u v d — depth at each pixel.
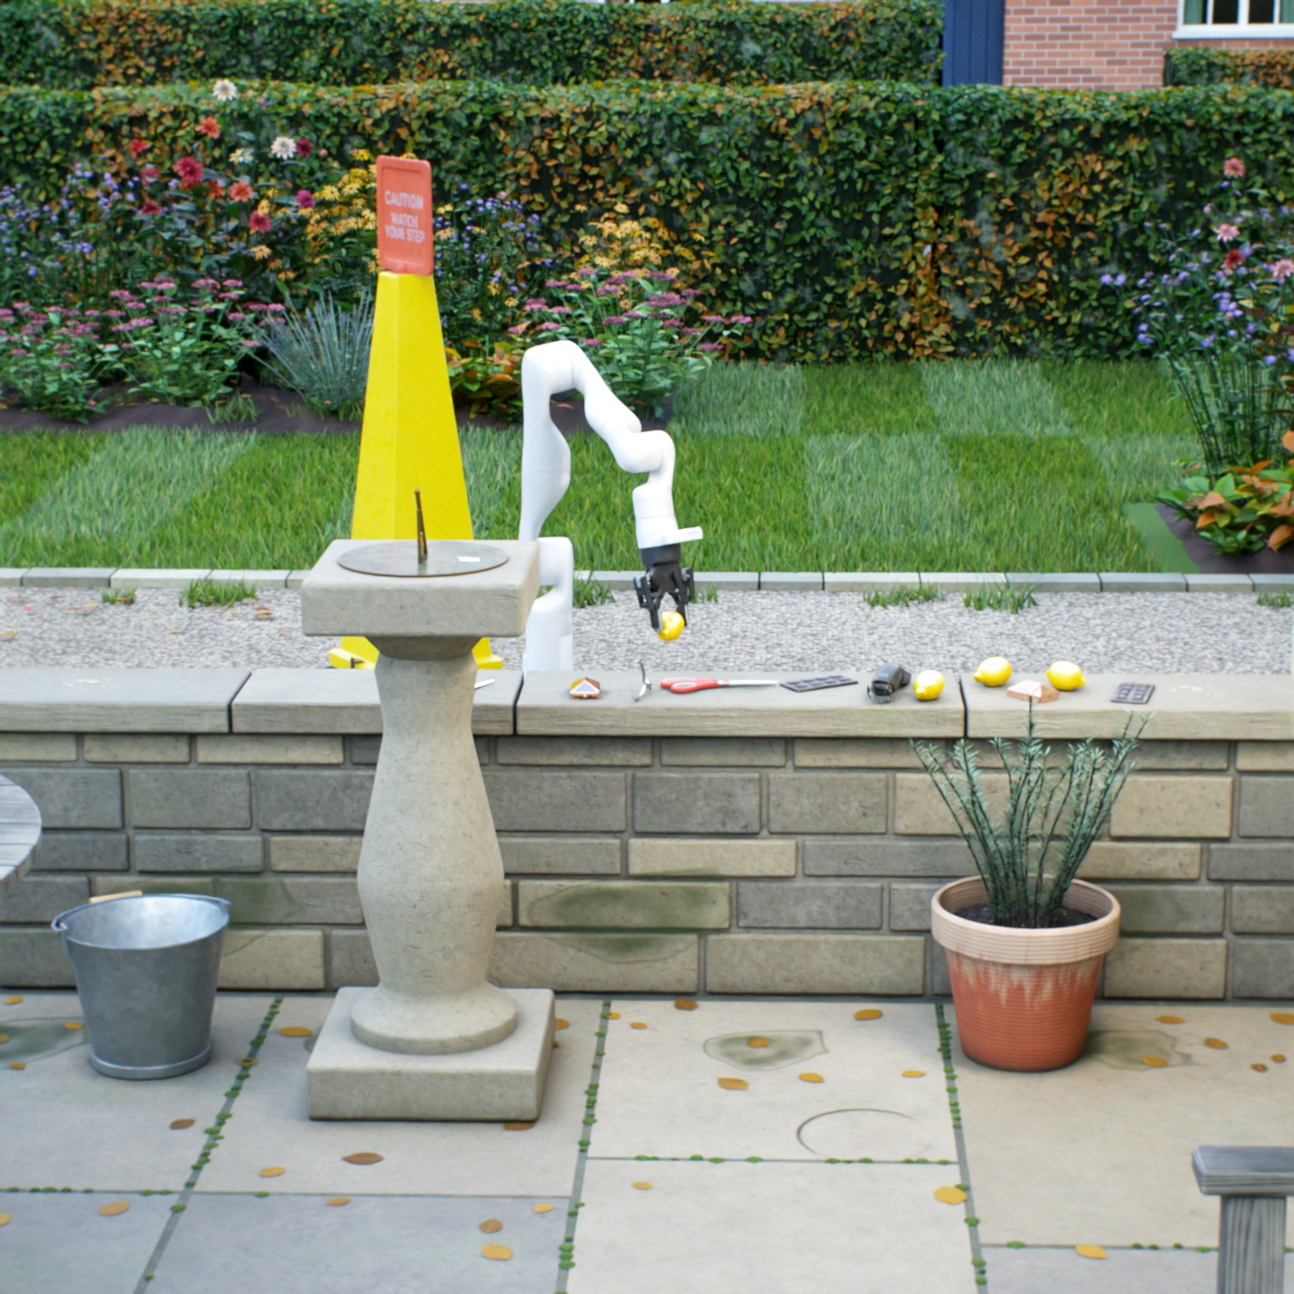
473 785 4.797
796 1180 4.551
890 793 5.250
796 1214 4.429
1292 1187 2.954
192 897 5.128
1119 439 10.625
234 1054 5.084
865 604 8.063
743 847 5.275
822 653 7.510
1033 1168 4.590
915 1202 4.469
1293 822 5.223
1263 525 8.583
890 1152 4.655
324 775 5.278
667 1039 5.140
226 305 11.020
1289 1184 2.954
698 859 5.284
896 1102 4.855
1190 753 5.200
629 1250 4.311
